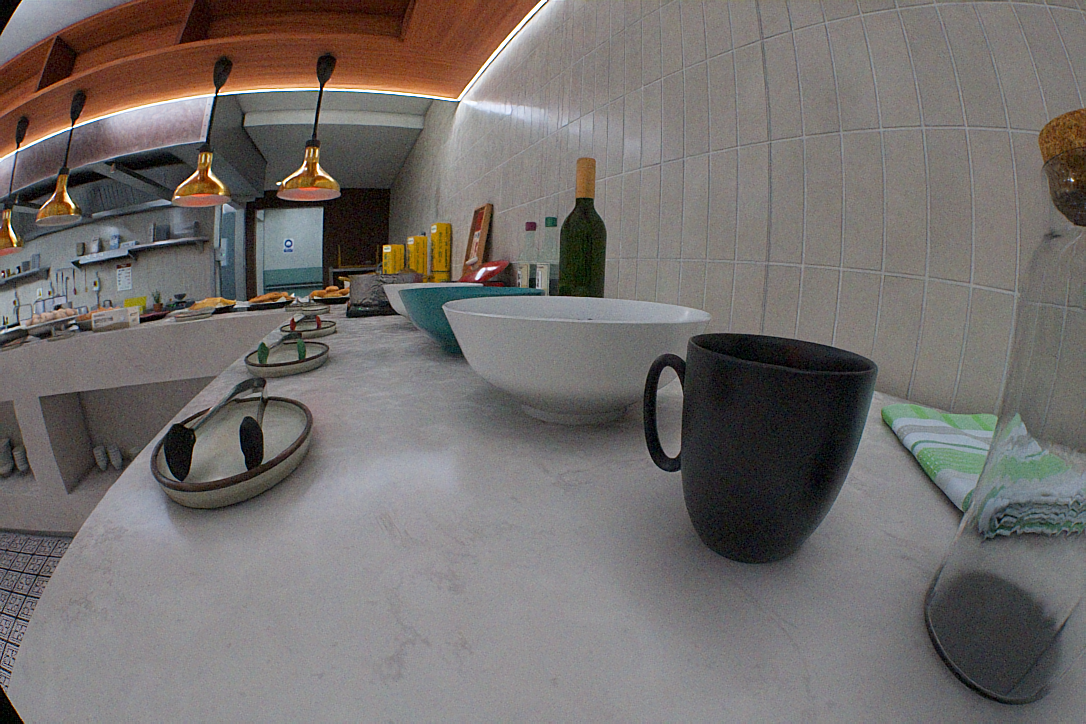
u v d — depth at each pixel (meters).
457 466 0.238
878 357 0.434
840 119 0.418
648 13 0.684
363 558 0.144
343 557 0.142
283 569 0.124
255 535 0.139
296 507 0.170
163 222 2.524
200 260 2.916
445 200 2.253
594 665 0.104
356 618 0.111
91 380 0.682
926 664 0.073
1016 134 0.201
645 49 0.719
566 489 0.219
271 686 0.070
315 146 1.296
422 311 0.510
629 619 0.125
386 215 5.312
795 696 0.081
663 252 0.777
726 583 0.141
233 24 0.925
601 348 0.242
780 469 0.125
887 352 0.422
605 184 0.913
